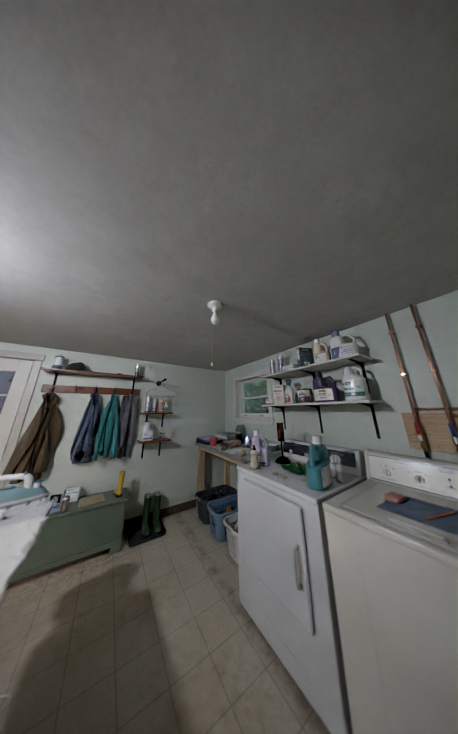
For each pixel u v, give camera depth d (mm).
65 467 1968
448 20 353
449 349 1147
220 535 1910
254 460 1438
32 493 999
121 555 1732
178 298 1213
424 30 362
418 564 615
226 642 1073
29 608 1270
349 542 785
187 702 854
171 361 2739
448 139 509
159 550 1790
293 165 560
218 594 1355
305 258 903
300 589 890
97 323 1545
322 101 444
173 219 714
